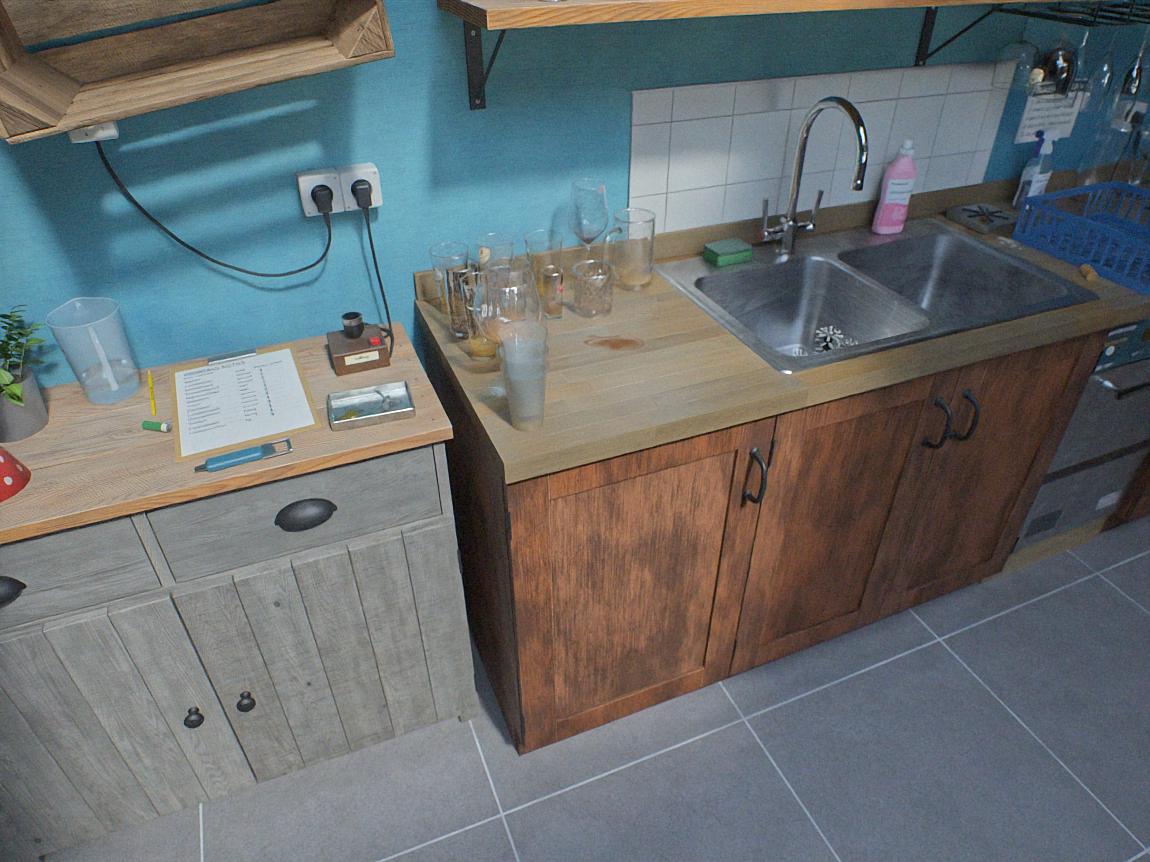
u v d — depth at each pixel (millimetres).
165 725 1389
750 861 1519
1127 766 1670
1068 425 1798
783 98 1639
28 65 1047
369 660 1501
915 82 1747
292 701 1481
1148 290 1578
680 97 1548
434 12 1299
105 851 1531
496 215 1545
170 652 1302
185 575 1253
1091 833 1550
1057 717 1776
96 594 1208
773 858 1523
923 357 1372
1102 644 1948
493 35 1356
